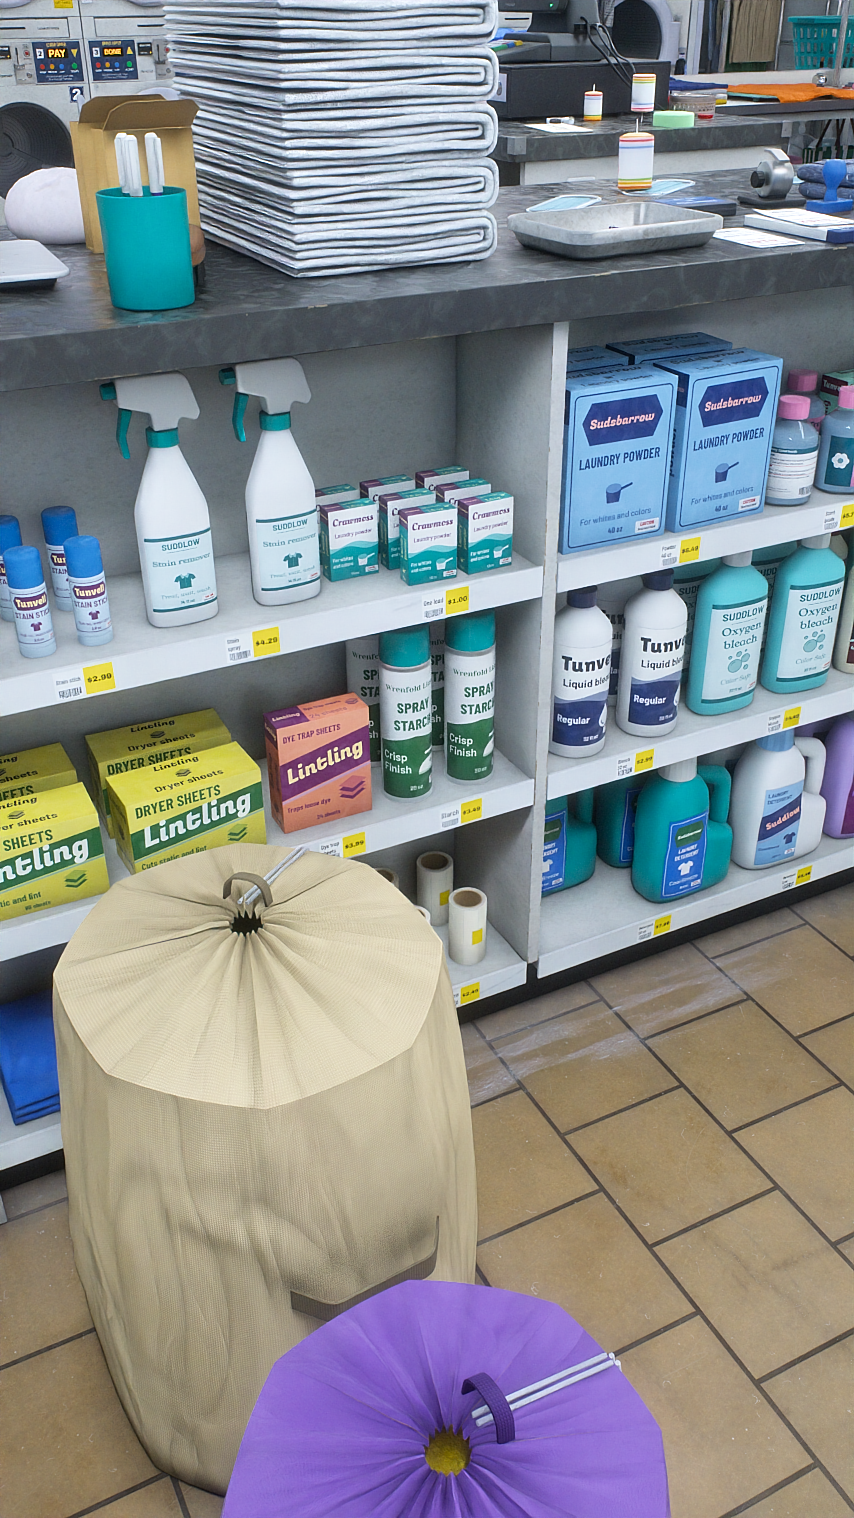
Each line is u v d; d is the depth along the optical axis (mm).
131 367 1186
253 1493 868
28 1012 1700
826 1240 1588
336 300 1257
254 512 1391
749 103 5522
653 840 1910
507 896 1853
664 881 1940
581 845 1966
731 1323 1490
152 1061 1081
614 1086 1813
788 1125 1749
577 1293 1526
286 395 1348
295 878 1286
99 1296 1277
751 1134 1736
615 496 1566
